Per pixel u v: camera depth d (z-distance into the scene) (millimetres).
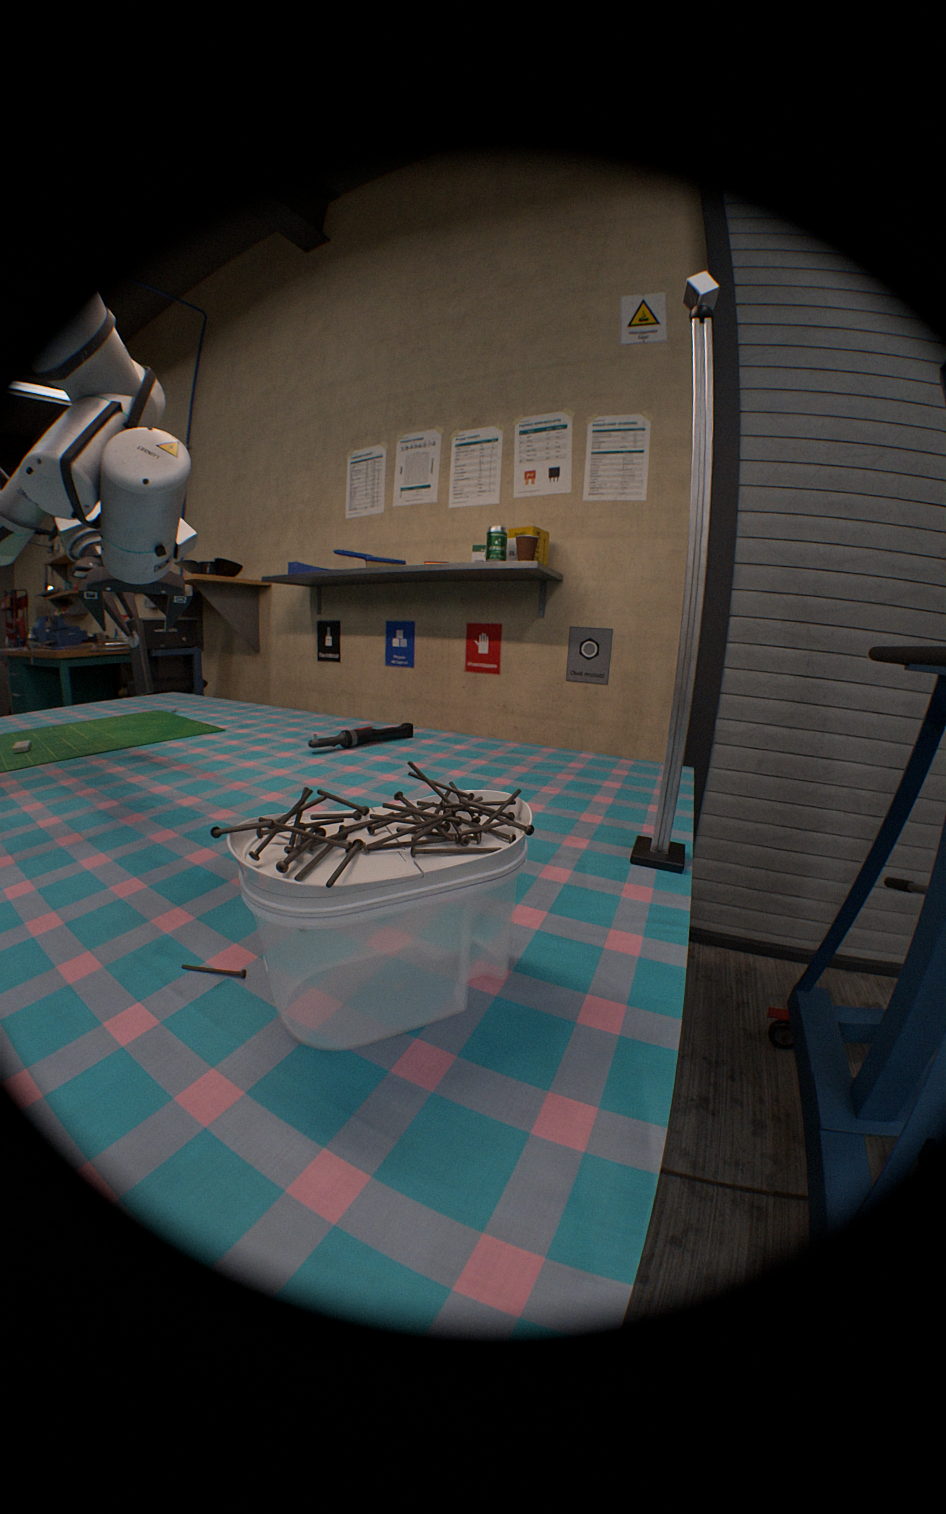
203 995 261
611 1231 141
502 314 1357
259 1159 162
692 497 410
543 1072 232
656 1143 185
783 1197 584
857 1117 567
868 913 1193
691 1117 798
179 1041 220
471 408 1487
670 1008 281
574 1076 229
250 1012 255
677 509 1295
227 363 1946
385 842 245
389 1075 224
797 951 1283
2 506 530
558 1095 217
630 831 581
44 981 232
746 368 1044
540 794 709
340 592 1884
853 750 1147
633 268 1141
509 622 1599
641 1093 216
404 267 1451
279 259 1686
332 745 889
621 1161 176
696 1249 515
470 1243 137
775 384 1022
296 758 832
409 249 1421
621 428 1304
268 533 2004
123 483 360
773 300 946
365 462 1710
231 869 426
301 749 897
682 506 1287
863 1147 514
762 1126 750
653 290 1141
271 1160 163
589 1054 245
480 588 1618
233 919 348
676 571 1337
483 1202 156
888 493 967
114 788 604
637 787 765
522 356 1370
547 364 1345
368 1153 176
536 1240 139
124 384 372
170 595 608
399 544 1720
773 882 1309
